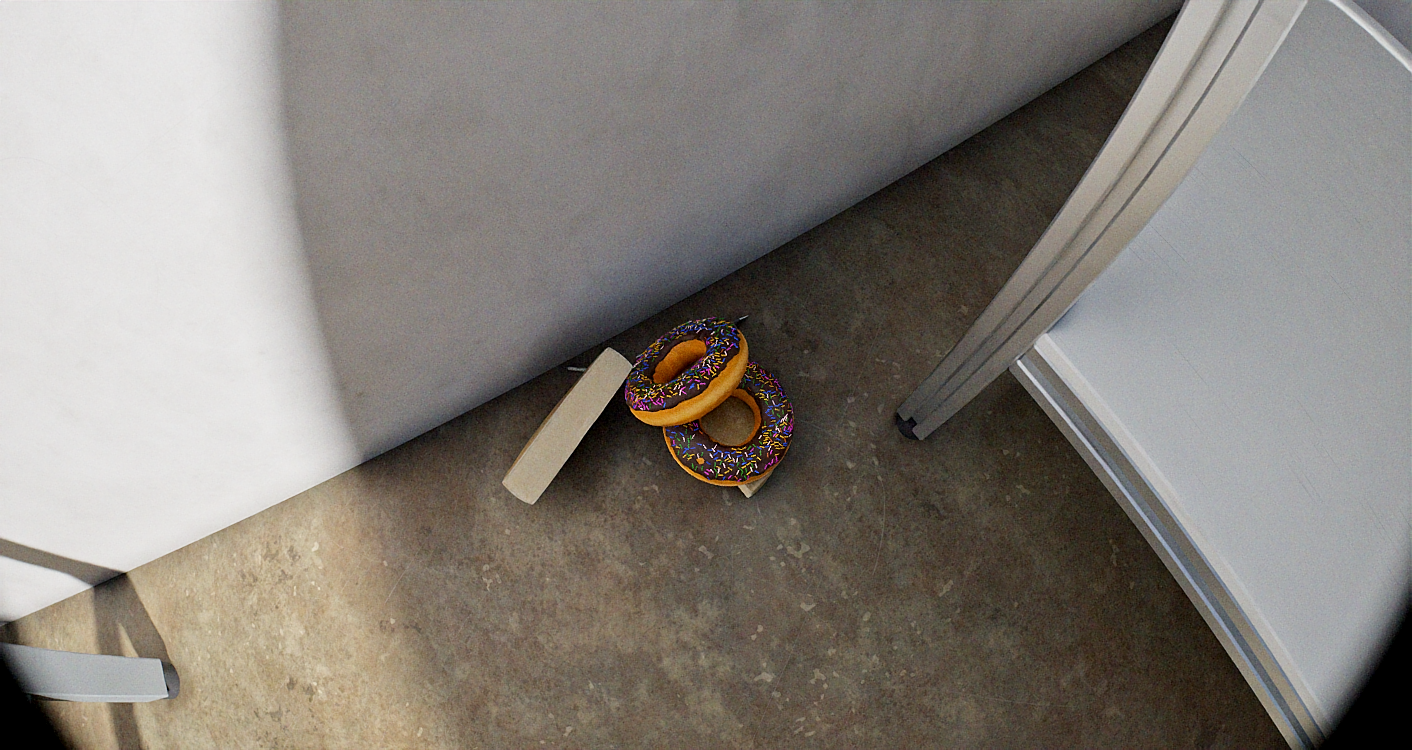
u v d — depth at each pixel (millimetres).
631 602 366
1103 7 622
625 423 458
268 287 252
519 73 261
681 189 404
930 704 298
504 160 295
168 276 204
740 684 324
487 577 376
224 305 239
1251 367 215
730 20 310
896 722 293
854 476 420
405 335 348
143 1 126
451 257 324
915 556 375
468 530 399
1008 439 425
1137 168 170
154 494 287
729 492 419
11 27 89
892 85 458
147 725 224
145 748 207
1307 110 366
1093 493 382
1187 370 222
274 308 264
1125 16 709
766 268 547
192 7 142
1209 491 181
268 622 326
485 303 373
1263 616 133
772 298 526
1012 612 333
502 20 235
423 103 241
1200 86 131
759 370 427
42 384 171
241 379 280
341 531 389
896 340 493
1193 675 254
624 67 295
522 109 278
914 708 298
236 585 341
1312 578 133
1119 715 254
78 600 280
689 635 350
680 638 348
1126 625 303
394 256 296
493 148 285
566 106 293
